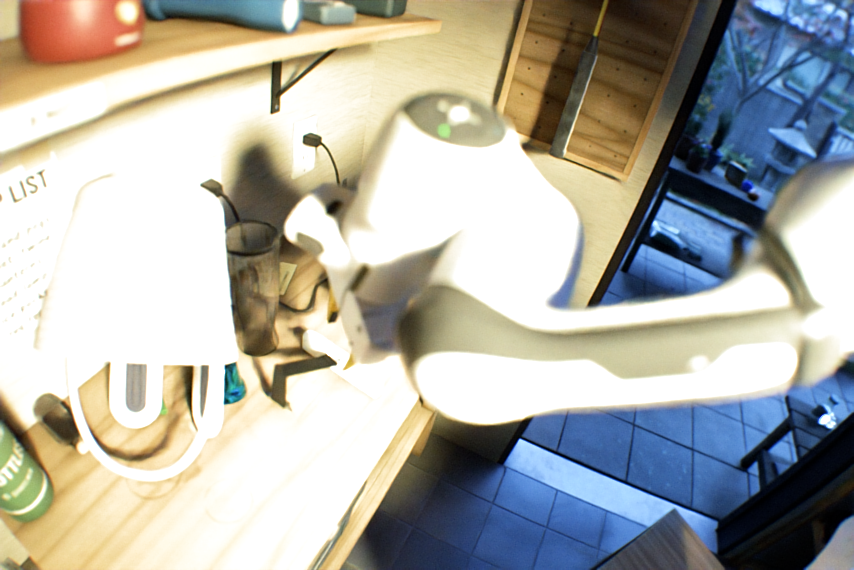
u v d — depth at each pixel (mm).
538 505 1414
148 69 254
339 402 633
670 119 772
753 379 191
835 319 162
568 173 919
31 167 383
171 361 386
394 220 298
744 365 186
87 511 421
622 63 740
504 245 274
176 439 528
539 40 782
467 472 1479
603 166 853
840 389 2166
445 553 1239
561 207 307
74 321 352
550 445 1621
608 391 223
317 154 925
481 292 249
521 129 890
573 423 1720
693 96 731
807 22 3501
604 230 947
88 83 219
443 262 288
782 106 4645
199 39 325
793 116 4318
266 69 672
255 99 681
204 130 610
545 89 827
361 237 337
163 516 447
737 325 179
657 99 743
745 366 187
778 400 2014
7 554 467
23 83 208
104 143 463
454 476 1458
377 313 410
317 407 618
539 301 252
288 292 791
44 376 485
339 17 443
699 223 3618
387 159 276
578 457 1593
